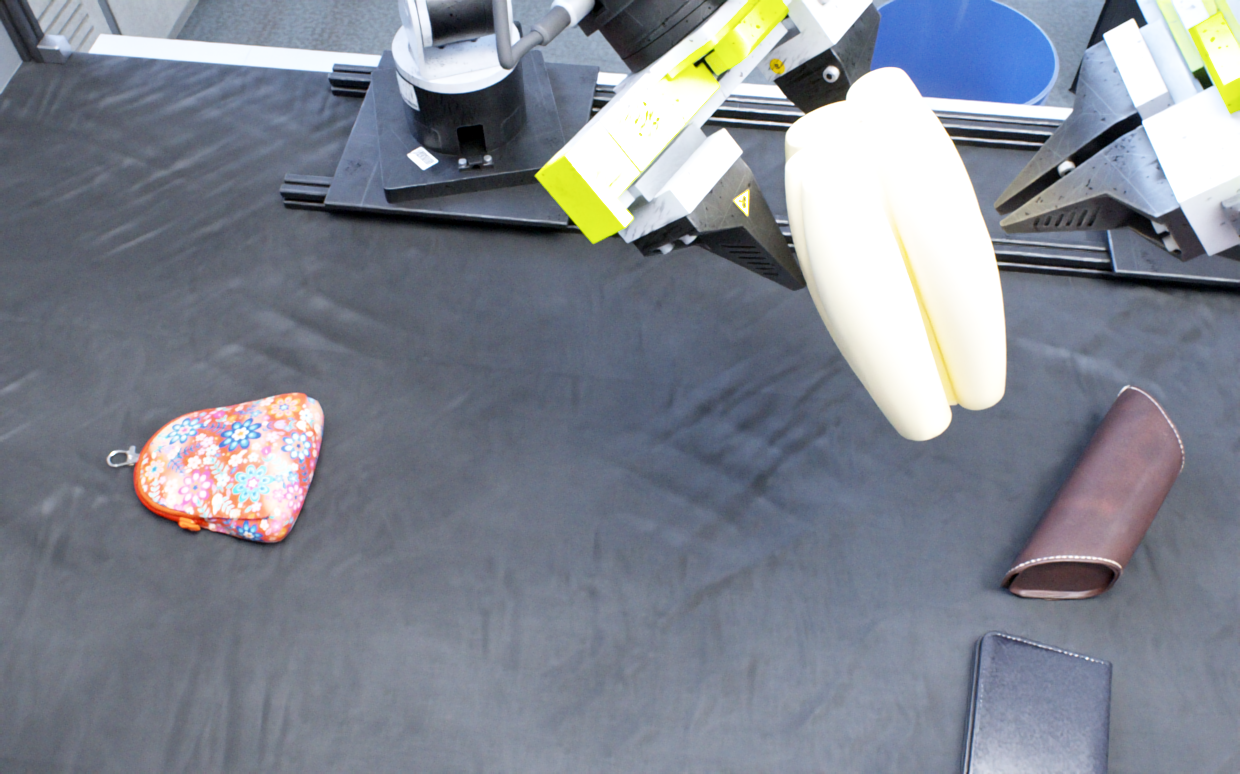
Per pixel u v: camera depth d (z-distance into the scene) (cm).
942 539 70.2
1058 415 75.8
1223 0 37.6
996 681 63.0
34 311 81.3
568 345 79.5
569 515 71.2
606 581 68.5
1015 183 43.0
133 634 66.4
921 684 64.6
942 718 63.4
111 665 65.3
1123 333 80.1
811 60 45.6
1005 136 90.5
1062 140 41.7
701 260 84.3
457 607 67.5
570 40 228.2
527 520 71.0
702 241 43.2
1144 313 81.2
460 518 71.1
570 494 72.2
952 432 75.0
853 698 64.1
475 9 75.2
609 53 225.7
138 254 84.7
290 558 69.4
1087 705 62.4
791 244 84.2
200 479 69.1
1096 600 67.7
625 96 39.6
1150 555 69.5
